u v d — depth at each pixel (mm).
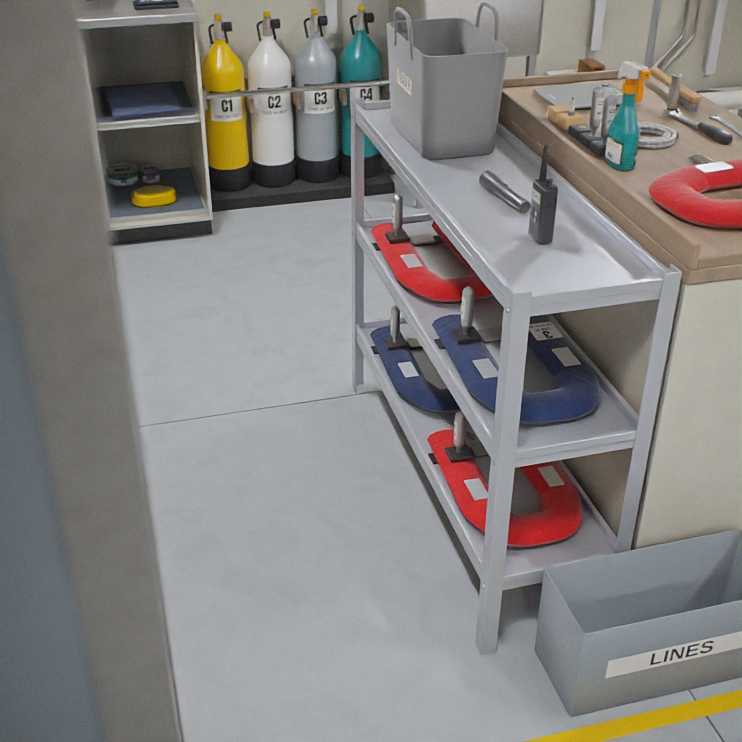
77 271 225
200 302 3553
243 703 2106
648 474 2076
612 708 2099
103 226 221
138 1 3517
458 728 2056
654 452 2042
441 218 2079
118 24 3444
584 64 4367
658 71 2727
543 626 2152
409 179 2260
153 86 4031
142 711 301
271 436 2891
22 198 213
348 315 3479
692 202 1977
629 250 1961
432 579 2412
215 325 3418
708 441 2066
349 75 4160
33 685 286
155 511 2615
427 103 2282
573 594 2169
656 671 2074
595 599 2196
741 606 2035
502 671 2180
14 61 199
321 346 3307
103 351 237
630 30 4606
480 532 2253
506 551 2202
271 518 2594
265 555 2479
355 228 2801
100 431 248
